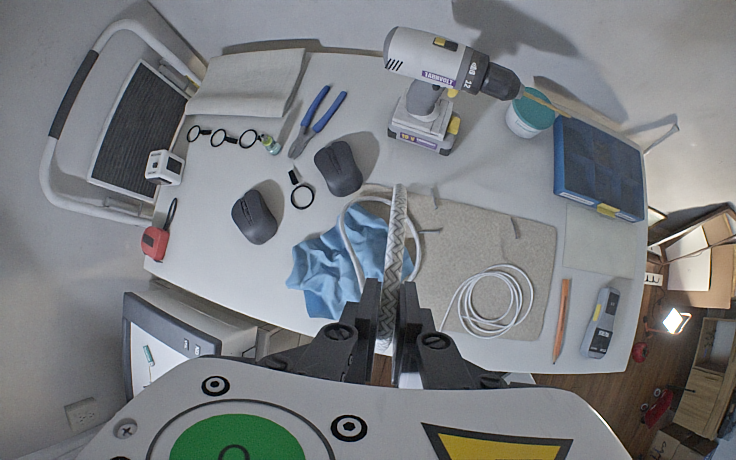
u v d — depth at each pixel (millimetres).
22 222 203
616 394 1002
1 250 146
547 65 432
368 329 85
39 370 205
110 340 473
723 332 703
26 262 216
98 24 242
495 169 482
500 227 464
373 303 98
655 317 1043
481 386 62
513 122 464
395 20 445
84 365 359
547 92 515
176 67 515
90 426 314
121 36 323
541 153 481
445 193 481
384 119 507
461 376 61
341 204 489
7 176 148
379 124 506
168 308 467
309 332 462
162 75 479
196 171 520
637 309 418
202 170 519
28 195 212
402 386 82
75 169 333
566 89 474
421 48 272
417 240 462
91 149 367
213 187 511
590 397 1025
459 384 58
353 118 511
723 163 299
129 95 402
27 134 178
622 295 427
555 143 471
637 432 912
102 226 447
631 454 878
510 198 473
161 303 475
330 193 493
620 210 413
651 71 278
